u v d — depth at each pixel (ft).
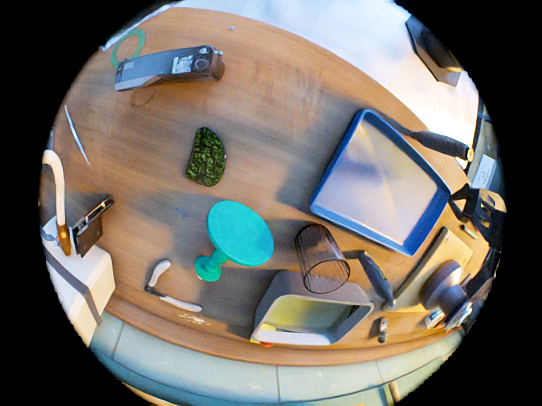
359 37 0.843
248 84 0.806
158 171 0.935
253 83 0.806
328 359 1.698
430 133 0.736
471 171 3.196
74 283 0.689
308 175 1.001
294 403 1.120
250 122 0.880
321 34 0.845
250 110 0.857
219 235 0.793
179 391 0.889
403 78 0.948
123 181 0.935
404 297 1.438
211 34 0.679
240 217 0.947
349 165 0.974
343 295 1.148
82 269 0.827
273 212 1.071
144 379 0.815
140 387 0.716
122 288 1.281
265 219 1.084
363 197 1.052
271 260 1.200
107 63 0.627
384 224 1.138
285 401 1.173
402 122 0.902
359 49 0.881
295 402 1.178
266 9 0.760
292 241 1.153
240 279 1.252
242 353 1.483
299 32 0.840
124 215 1.018
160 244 1.113
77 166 0.850
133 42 0.613
